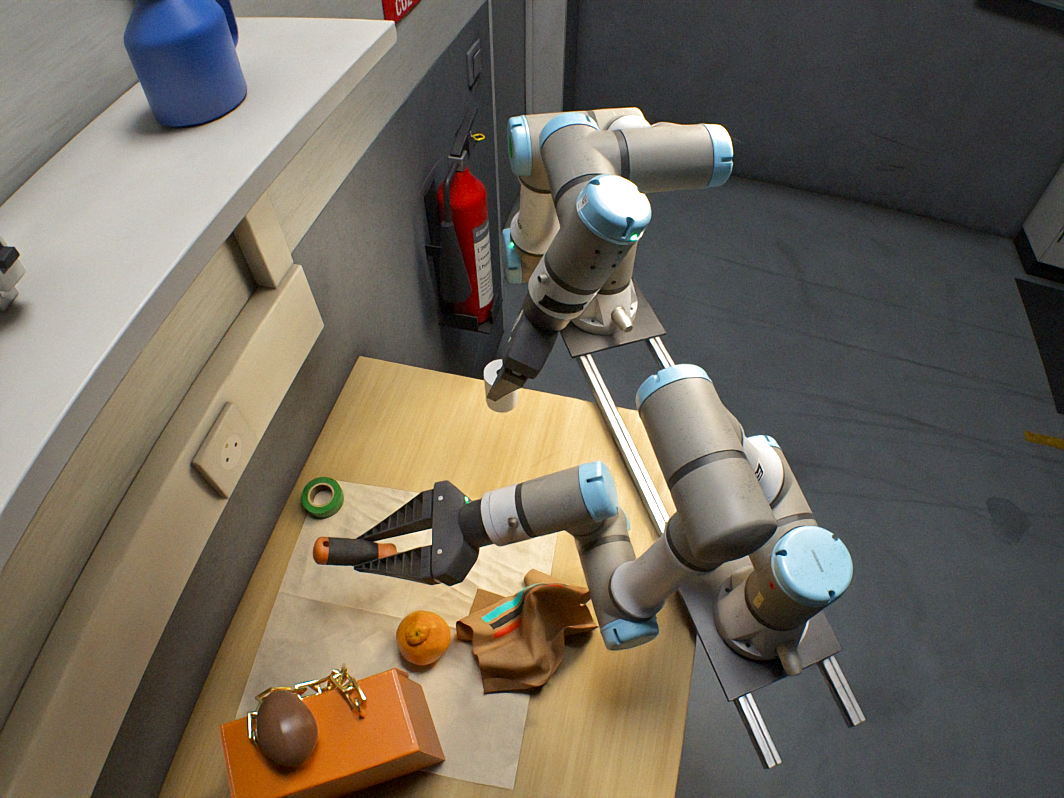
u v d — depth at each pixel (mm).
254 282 739
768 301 2439
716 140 564
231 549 790
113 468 555
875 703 1553
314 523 902
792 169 2828
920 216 2820
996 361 2286
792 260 2588
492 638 790
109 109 451
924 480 1967
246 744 563
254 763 552
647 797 696
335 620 818
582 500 625
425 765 689
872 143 2606
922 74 2287
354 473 954
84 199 377
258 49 503
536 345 625
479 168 1578
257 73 475
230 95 428
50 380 286
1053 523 1862
